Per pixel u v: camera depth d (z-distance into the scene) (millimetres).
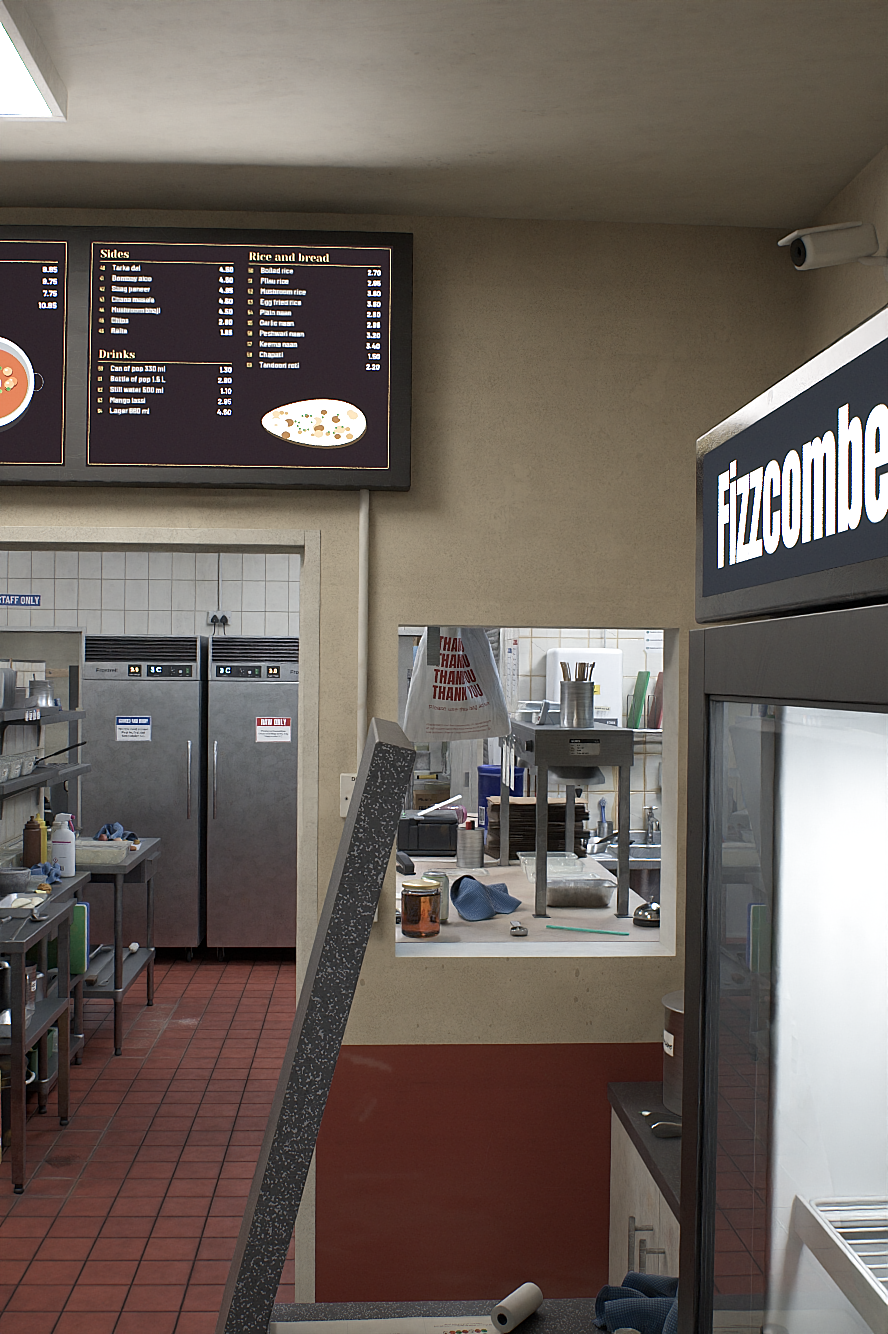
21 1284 3698
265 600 8685
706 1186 993
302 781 2672
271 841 7844
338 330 2599
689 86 2068
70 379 2572
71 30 1895
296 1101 1105
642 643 6974
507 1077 2698
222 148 2339
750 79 2038
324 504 2675
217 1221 4165
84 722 7781
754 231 2723
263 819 7841
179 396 2582
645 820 6978
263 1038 6307
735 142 2286
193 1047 6131
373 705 2681
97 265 2573
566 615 2703
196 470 2586
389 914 2684
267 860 7843
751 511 888
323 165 2417
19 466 2567
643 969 2714
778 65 1988
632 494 2710
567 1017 2705
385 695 2683
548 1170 2704
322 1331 1650
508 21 1866
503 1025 2698
